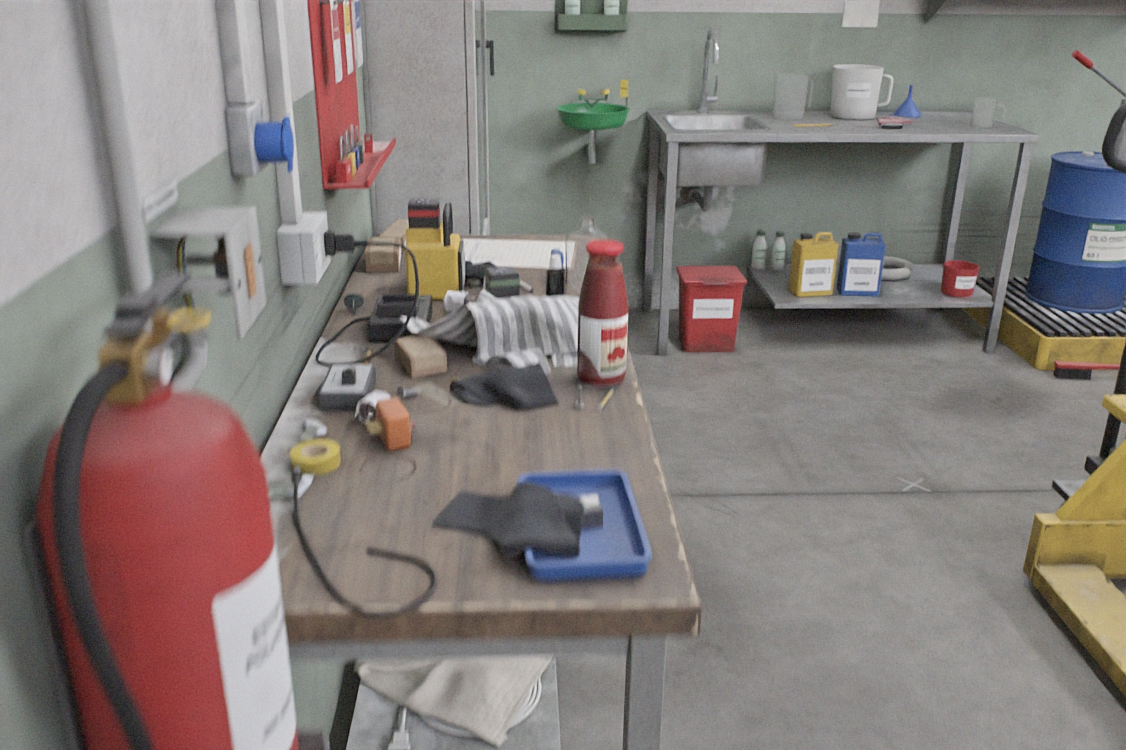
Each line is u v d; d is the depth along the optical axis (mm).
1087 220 4080
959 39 4286
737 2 4190
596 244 1522
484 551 1150
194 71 1131
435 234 1937
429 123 2420
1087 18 4276
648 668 1125
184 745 752
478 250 2287
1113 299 4198
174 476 689
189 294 1066
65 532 601
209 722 754
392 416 1360
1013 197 3965
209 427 720
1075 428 3553
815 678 2316
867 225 4585
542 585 1090
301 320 1679
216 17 1216
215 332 1202
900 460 3316
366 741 1841
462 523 1199
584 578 1103
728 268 4212
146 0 986
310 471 1311
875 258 4129
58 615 779
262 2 1417
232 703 761
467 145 2450
